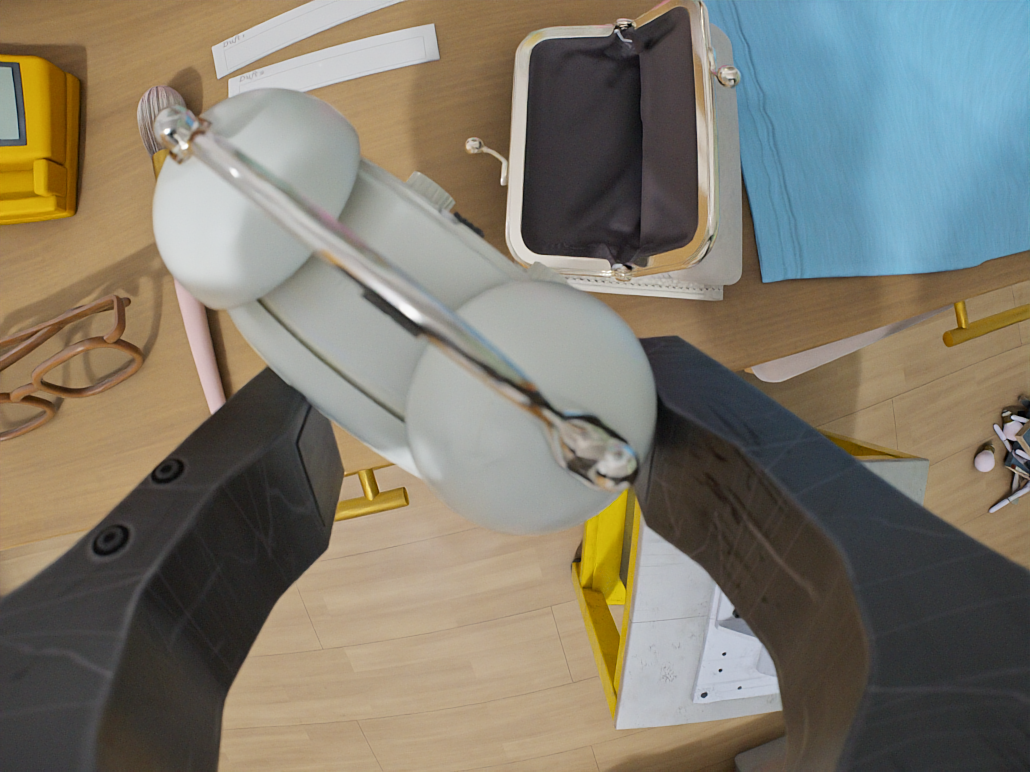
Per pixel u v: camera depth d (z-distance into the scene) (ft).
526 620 3.303
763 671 1.664
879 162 0.722
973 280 0.758
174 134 0.201
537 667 3.322
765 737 3.431
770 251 0.727
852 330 0.752
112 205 0.699
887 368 3.327
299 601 3.245
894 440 3.354
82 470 0.716
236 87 0.696
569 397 0.214
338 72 0.703
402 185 0.269
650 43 0.608
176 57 0.692
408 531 3.250
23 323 0.700
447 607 3.281
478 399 0.214
